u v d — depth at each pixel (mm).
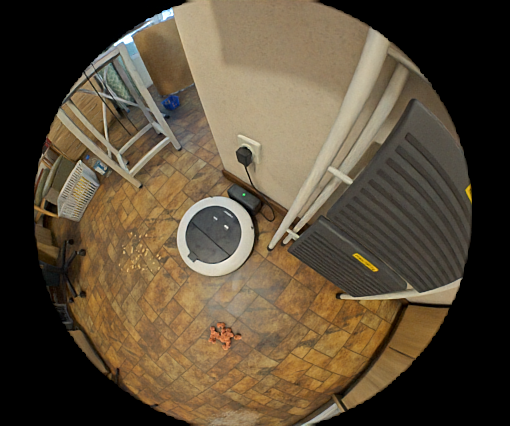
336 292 515
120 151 733
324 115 192
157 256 608
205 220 571
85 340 326
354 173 240
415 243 122
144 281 566
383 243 163
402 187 107
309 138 252
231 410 301
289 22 85
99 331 429
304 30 89
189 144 848
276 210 642
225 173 684
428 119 50
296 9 62
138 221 679
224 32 132
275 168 416
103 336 420
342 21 51
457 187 51
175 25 532
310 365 401
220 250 523
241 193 591
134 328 472
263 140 346
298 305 512
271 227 633
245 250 519
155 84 1068
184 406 289
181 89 1198
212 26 123
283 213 616
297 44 113
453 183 54
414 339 212
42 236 487
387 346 345
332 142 145
